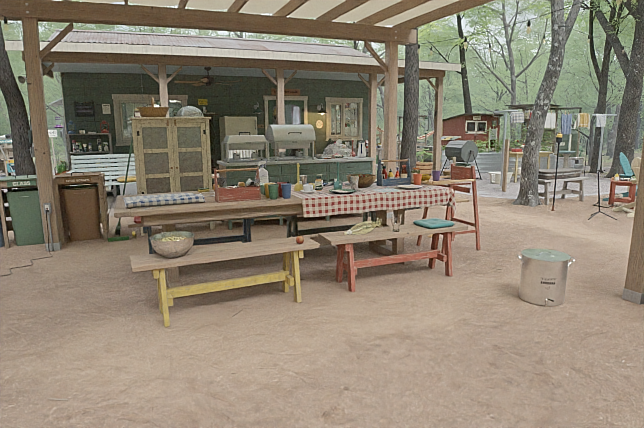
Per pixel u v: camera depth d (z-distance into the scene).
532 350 2.628
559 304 3.298
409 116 7.110
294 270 3.394
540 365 2.455
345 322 3.068
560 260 3.235
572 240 5.244
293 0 5.142
